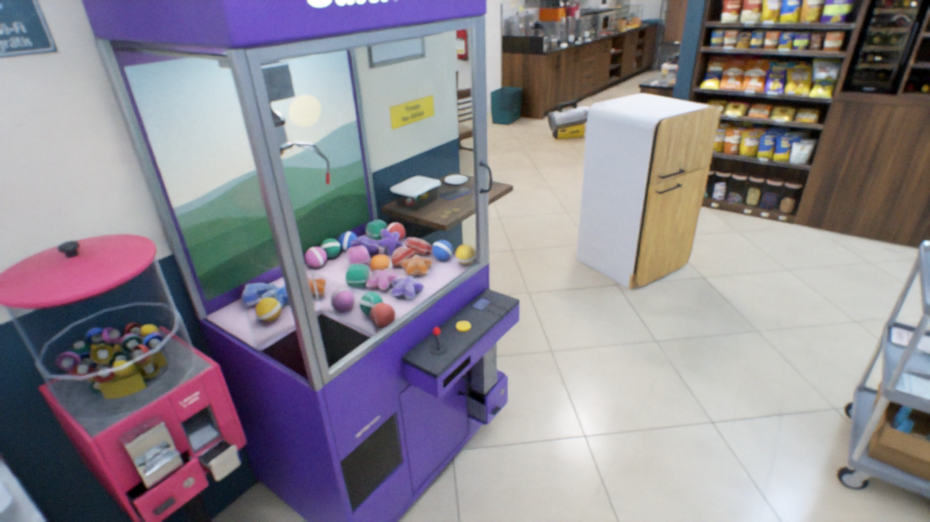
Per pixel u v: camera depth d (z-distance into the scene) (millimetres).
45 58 1209
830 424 2277
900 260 3496
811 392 2451
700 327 2926
